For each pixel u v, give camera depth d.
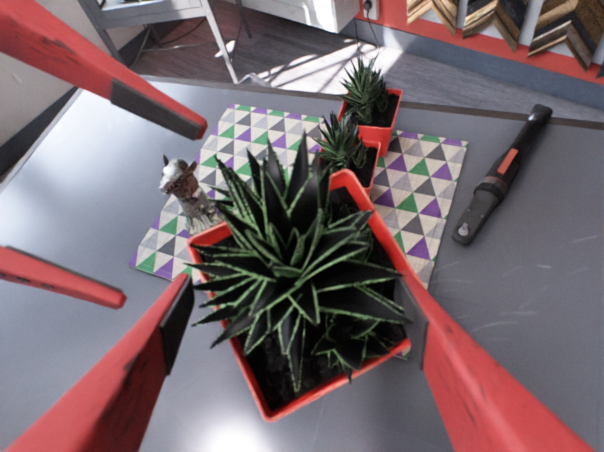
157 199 0.708
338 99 0.757
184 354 0.559
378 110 0.628
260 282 0.141
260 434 0.492
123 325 0.596
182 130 0.163
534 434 0.073
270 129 0.741
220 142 0.746
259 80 1.443
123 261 0.654
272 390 0.169
